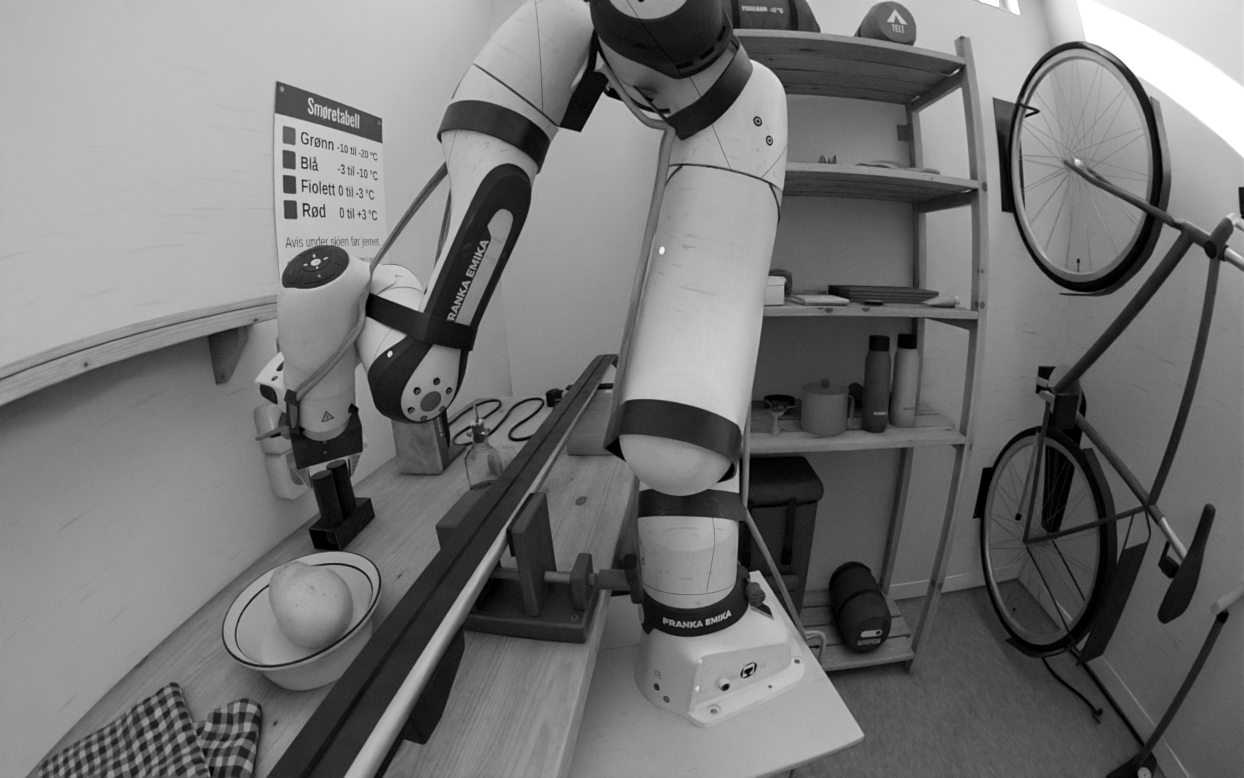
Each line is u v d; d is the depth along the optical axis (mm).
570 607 397
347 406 453
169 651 289
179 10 245
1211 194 418
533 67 332
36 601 141
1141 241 575
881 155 1168
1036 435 1057
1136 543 807
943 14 982
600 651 577
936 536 1468
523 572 369
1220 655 360
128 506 286
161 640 299
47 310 177
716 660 457
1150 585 714
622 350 376
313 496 613
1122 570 648
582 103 381
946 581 1504
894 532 1428
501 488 425
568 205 1332
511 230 388
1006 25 933
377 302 401
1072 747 702
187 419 382
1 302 116
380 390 385
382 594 439
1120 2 490
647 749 427
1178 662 518
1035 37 915
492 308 1351
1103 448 777
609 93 431
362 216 723
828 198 1231
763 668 487
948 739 928
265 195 488
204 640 321
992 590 1276
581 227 1346
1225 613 347
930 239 1212
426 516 610
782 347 1369
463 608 283
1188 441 614
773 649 483
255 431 499
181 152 326
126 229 269
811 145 1194
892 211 1210
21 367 124
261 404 512
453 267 366
